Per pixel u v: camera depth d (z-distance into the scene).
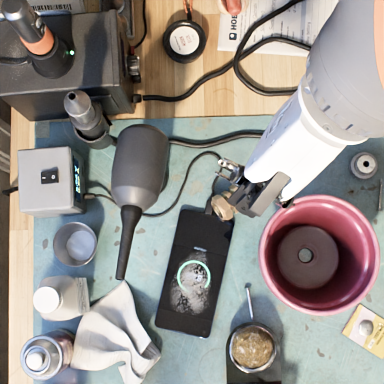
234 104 0.954
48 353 0.797
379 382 0.895
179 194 0.935
